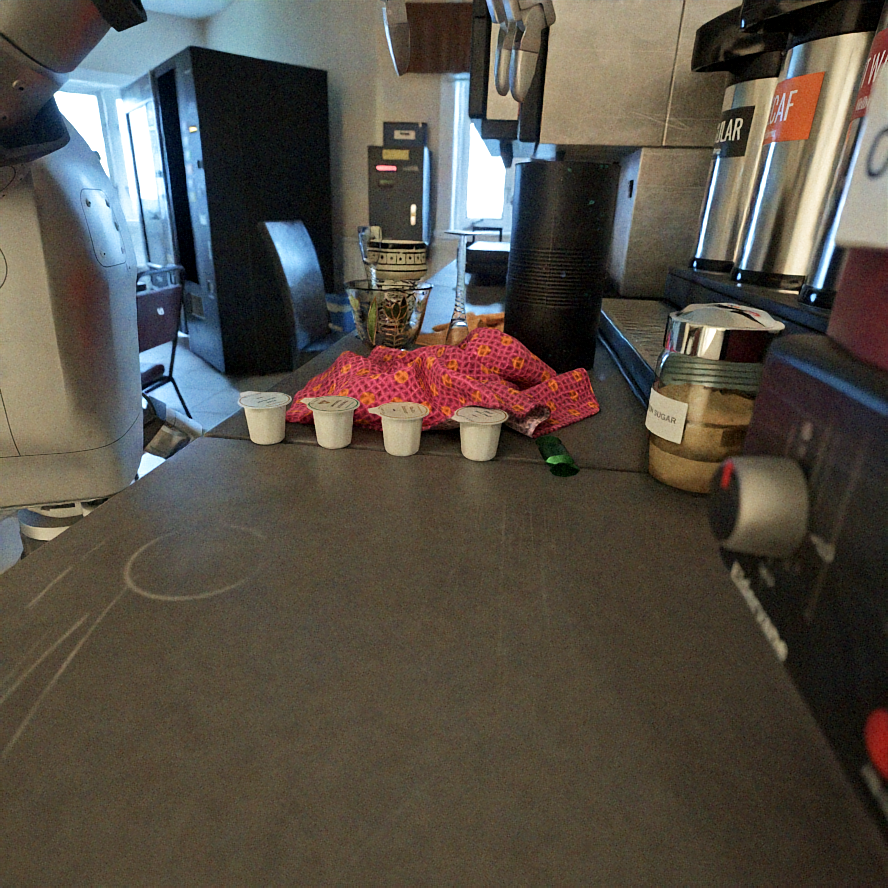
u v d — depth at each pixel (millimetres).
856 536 123
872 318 137
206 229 3428
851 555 124
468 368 476
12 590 245
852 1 502
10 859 146
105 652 213
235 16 4766
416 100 3459
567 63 885
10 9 256
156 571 261
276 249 2529
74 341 396
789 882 147
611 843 155
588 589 260
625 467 389
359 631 229
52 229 366
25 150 291
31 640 218
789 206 571
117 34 4948
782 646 150
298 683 203
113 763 172
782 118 569
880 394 121
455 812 161
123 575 258
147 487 337
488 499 338
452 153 3525
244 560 272
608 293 1027
